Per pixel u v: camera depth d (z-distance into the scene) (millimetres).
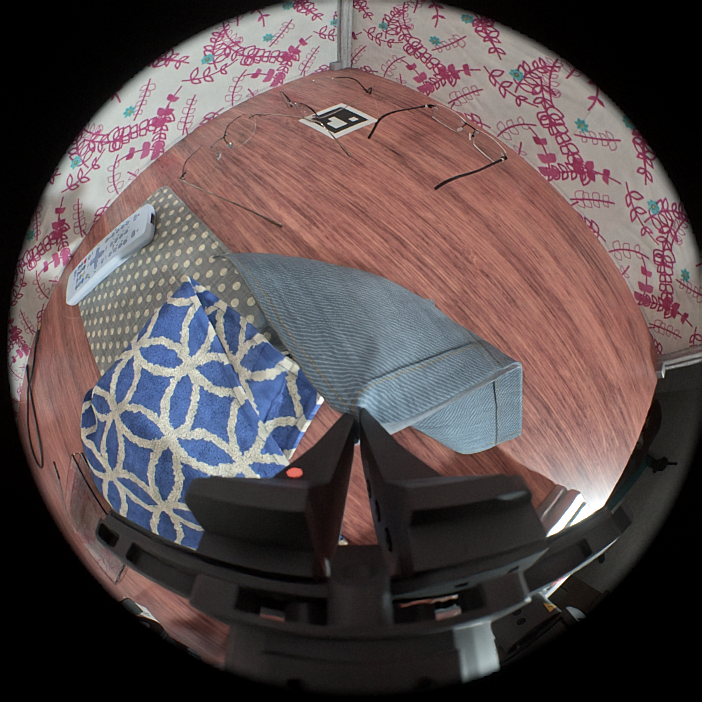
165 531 143
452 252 230
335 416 203
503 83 175
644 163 92
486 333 218
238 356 197
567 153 197
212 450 176
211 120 266
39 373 184
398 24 155
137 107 135
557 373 214
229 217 230
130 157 204
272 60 220
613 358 221
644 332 231
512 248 235
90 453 129
